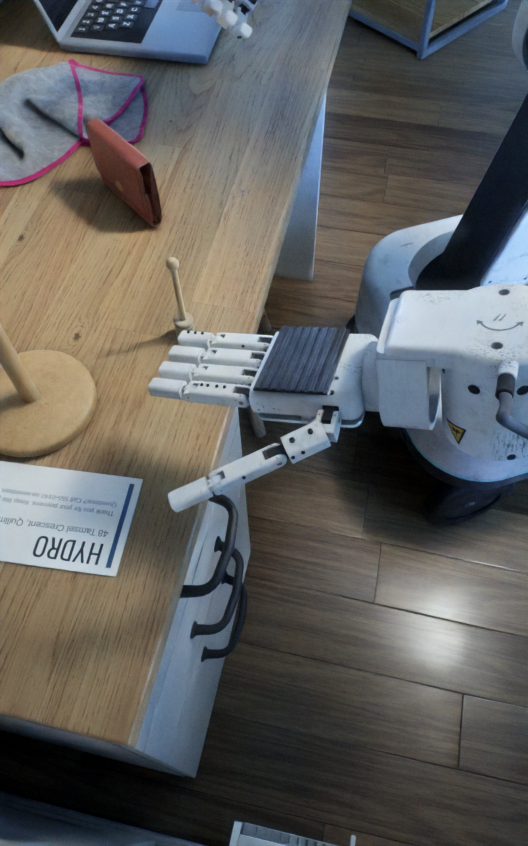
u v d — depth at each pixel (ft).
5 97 2.874
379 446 4.885
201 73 3.150
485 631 4.191
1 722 2.500
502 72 7.337
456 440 1.527
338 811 3.684
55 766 3.806
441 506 4.153
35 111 2.928
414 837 3.616
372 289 4.086
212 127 2.939
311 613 4.251
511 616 4.239
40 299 2.422
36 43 3.291
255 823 3.656
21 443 2.044
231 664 4.093
